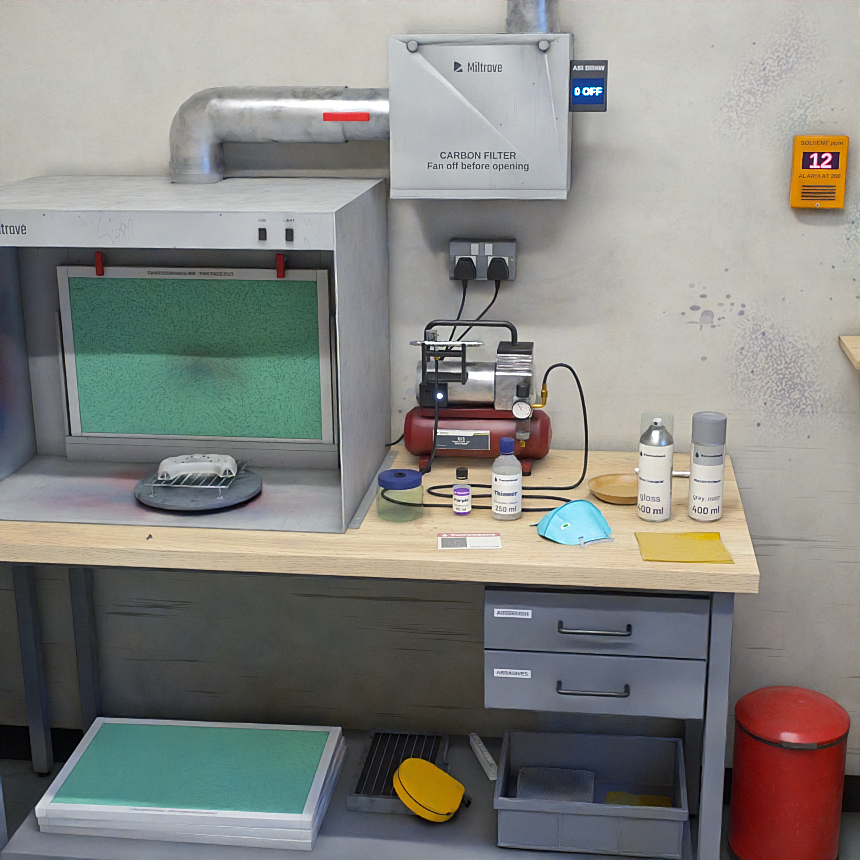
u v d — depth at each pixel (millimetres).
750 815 3011
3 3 2999
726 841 3170
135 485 2887
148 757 3108
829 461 3047
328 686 3375
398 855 2841
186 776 3028
